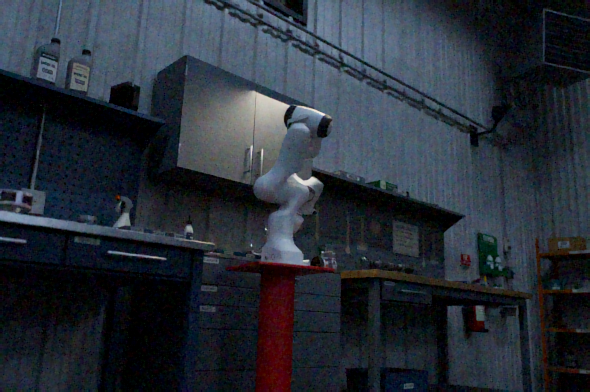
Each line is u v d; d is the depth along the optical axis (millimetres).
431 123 4779
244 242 3145
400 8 4709
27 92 2293
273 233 2212
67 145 2477
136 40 2857
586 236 5667
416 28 4844
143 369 2423
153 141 2778
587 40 5280
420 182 4520
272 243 2190
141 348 2472
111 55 2752
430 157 4685
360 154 4023
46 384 2297
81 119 2540
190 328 2000
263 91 2999
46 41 2533
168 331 2324
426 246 4349
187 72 2666
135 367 2481
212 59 3196
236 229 3124
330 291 2772
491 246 5133
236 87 2869
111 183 2595
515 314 5029
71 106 2426
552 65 5071
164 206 2831
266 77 3468
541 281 5839
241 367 2328
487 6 5919
